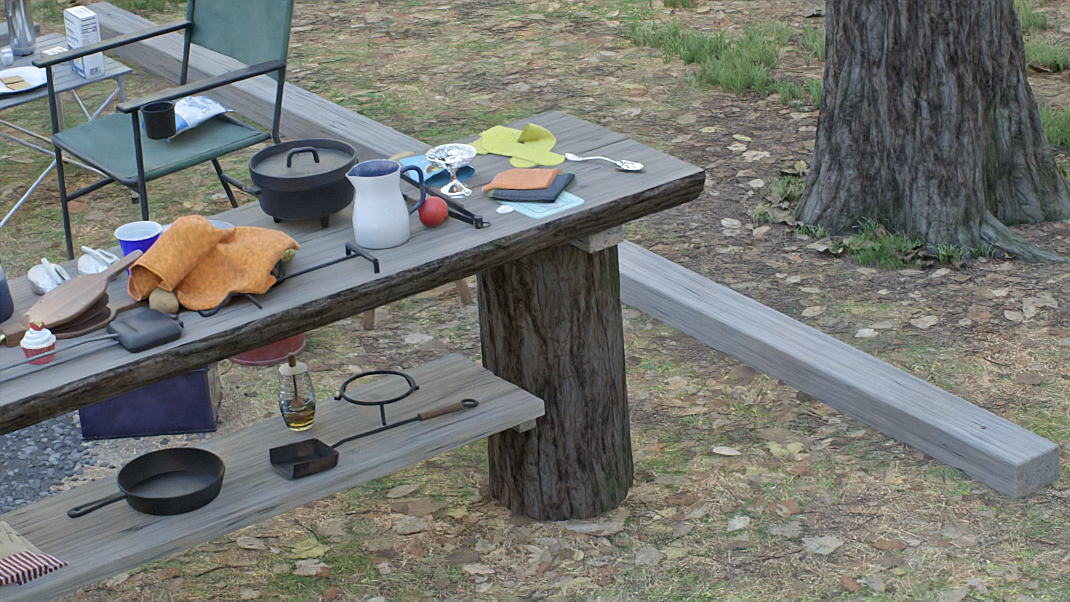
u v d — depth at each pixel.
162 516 5.191
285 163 5.370
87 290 4.960
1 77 7.571
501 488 5.819
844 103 7.031
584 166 5.566
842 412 6.134
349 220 5.377
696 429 6.107
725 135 7.901
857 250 6.979
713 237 7.167
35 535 5.150
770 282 6.861
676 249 7.108
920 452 5.911
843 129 7.054
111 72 7.562
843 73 7.018
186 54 7.335
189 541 5.127
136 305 5.034
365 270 5.126
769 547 5.566
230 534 5.792
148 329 4.851
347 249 5.171
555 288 5.526
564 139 5.727
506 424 5.519
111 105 8.597
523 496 5.756
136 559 5.065
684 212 7.352
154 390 6.230
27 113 8.591
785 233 7.157
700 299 6.578
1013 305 6.617
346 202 5.337
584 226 5.356
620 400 5.771
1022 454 5.678
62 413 4.781
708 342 6.531
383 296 5.112
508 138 5.728
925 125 6.898
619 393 5.762
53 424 6.375
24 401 4.694
